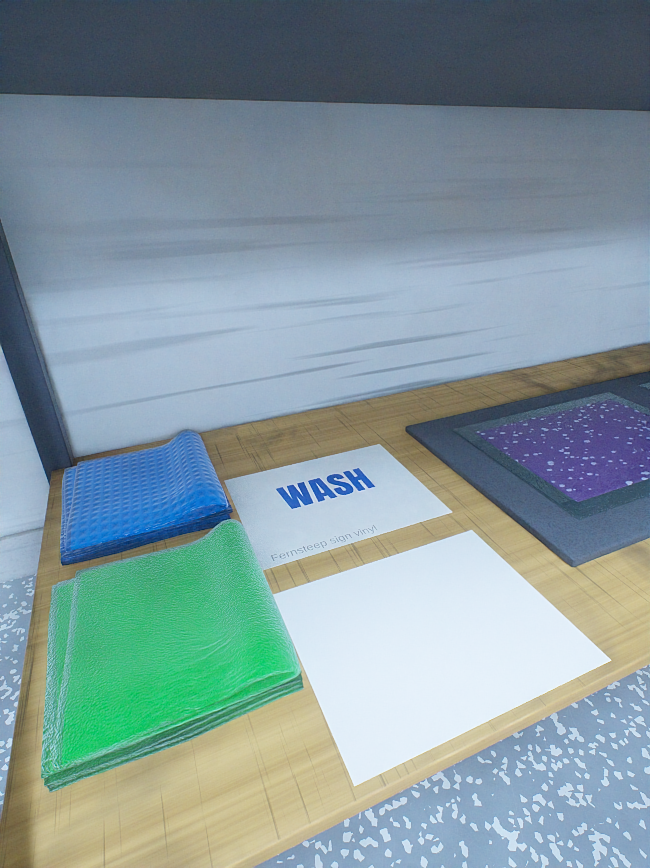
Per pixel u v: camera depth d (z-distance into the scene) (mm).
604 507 621
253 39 371
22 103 618
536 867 501
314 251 845
